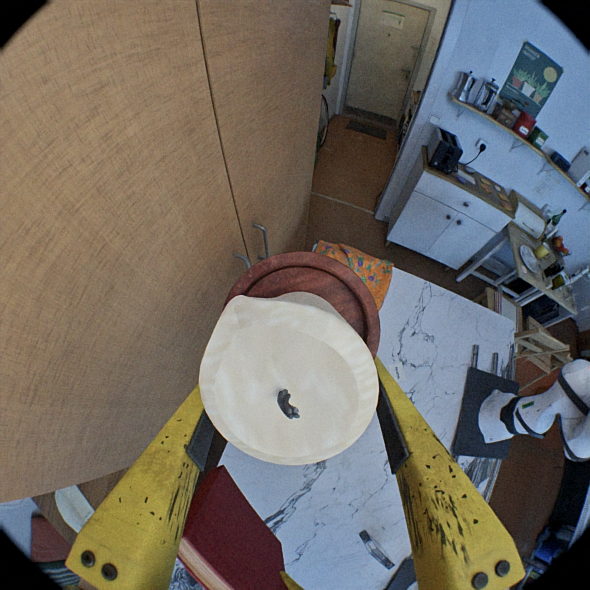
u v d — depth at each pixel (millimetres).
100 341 178
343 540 380
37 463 88
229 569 102
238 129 274
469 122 905
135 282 211
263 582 114
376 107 2686
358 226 1921
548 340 674
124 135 128
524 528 613
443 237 1420
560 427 233
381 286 709
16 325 84
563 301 840
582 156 505
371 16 1457
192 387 442
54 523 236
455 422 529
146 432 294
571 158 597
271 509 429
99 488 373
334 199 2058
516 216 1033
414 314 688
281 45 240
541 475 849
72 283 133
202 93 179
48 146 73
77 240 127
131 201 168
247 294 101
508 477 933
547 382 1264
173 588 240
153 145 162
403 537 368
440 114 966
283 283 100
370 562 332
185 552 95
